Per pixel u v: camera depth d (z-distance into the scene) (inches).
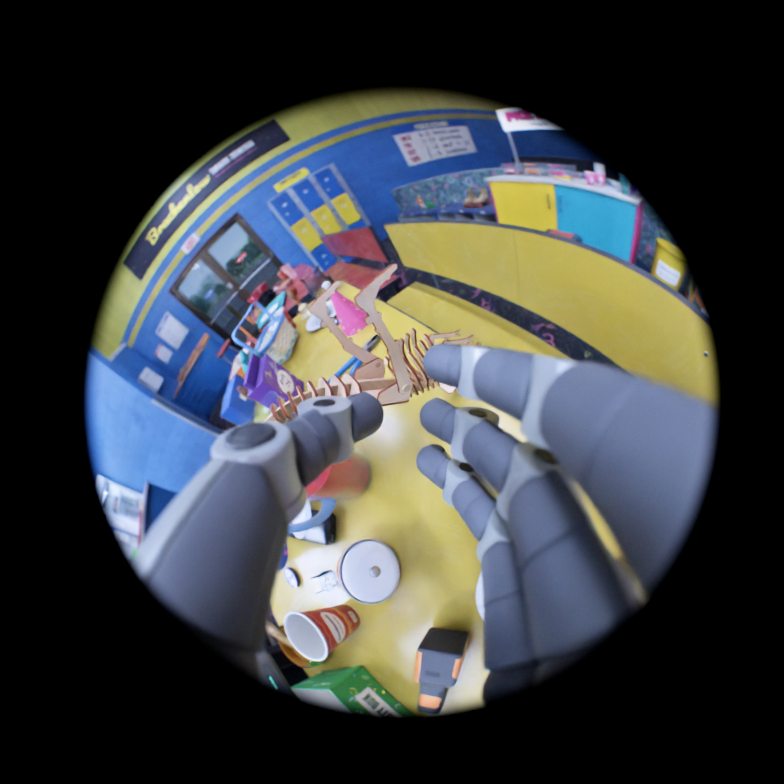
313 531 12.42
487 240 18.79
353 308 21.59
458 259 26.01
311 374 23.07
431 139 75.79
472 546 9.44
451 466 4.06
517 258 17.56
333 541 12.24
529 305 21.71
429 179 74.93
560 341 41.44
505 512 2.28
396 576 9.17
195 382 99.79
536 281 17.88
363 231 40.36
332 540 12.15
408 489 12.59
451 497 3.79
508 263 19.27
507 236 16.08
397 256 101.22
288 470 2.17
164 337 79.68
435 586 8.91
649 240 19.87
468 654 5.60
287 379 19.90
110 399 29.35
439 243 26.03
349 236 48.91
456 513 10.74
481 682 3.83
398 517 11.92
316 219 87.53
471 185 62.71
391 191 103.63
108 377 26.07
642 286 7.22
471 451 3.10
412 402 15.57
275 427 2.43
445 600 8.24
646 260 26.14
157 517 28.27
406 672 5.65
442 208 79.57
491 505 2.95
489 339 29.11
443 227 22.29
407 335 9.25
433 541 10.41
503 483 2.44
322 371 22.34
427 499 11.82
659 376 9.56
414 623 7.90
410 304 41.08
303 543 13.34
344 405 3.57
